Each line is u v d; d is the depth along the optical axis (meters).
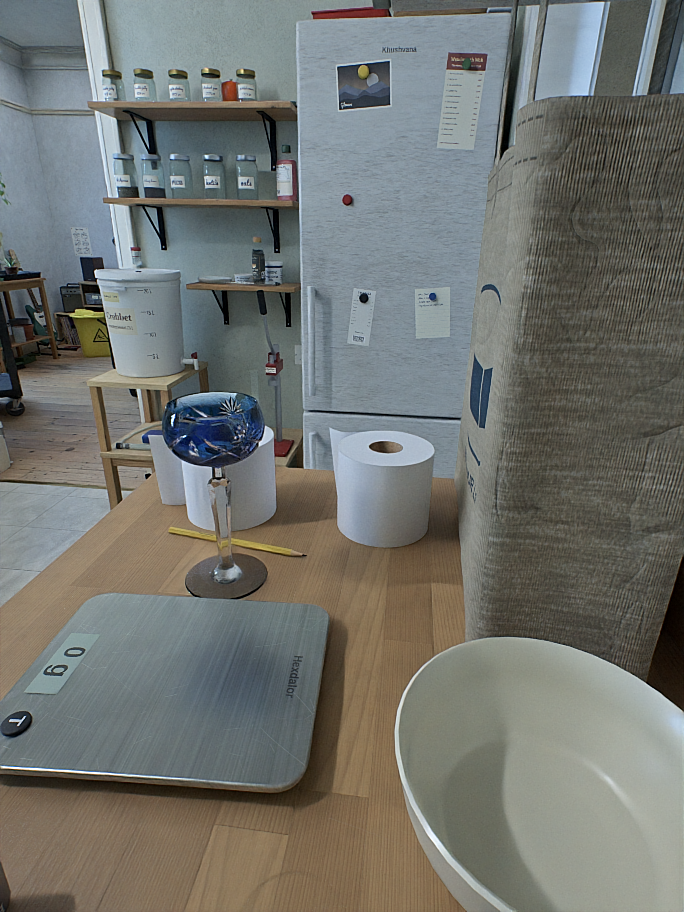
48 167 5.831
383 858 0.297
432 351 1.664
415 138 1.453
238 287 2.063
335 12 1.533
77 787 0.333
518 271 0.298
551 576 0.368
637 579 0.354
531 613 0.381
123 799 0.326
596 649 0.381
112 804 0.323
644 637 0.368
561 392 0.318
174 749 0.337
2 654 0.435
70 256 6.168
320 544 0.595
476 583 0.381
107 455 2.161
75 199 5.920
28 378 4.781
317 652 0.416
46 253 5.978
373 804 0.325
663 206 0.276
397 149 1.468
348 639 0.455
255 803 0.324
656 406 0.312
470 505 0.536
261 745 0.340
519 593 0.375
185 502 0.677
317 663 0.405
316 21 1.386
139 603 0.468
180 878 0.287
